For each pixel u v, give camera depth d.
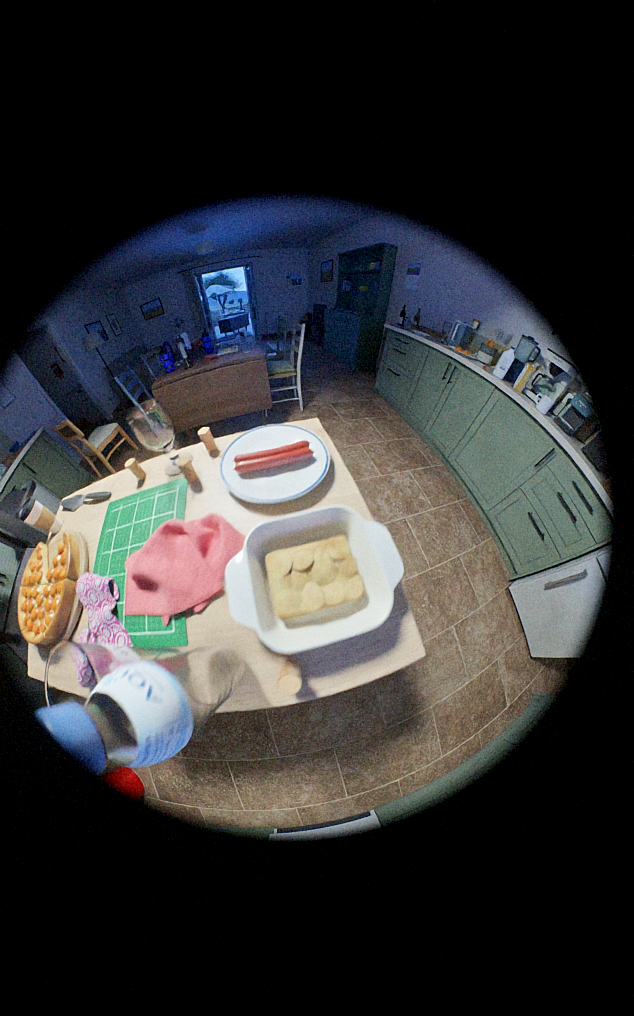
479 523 1.160
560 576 0.475
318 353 3.108
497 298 0.514
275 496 0.287
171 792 0.383
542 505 0.625
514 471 0.789
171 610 0.212
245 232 1.283
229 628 0.214
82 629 0.200
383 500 1.314
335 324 2.407
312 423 0.403
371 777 0.462
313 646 0.156
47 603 0.182
